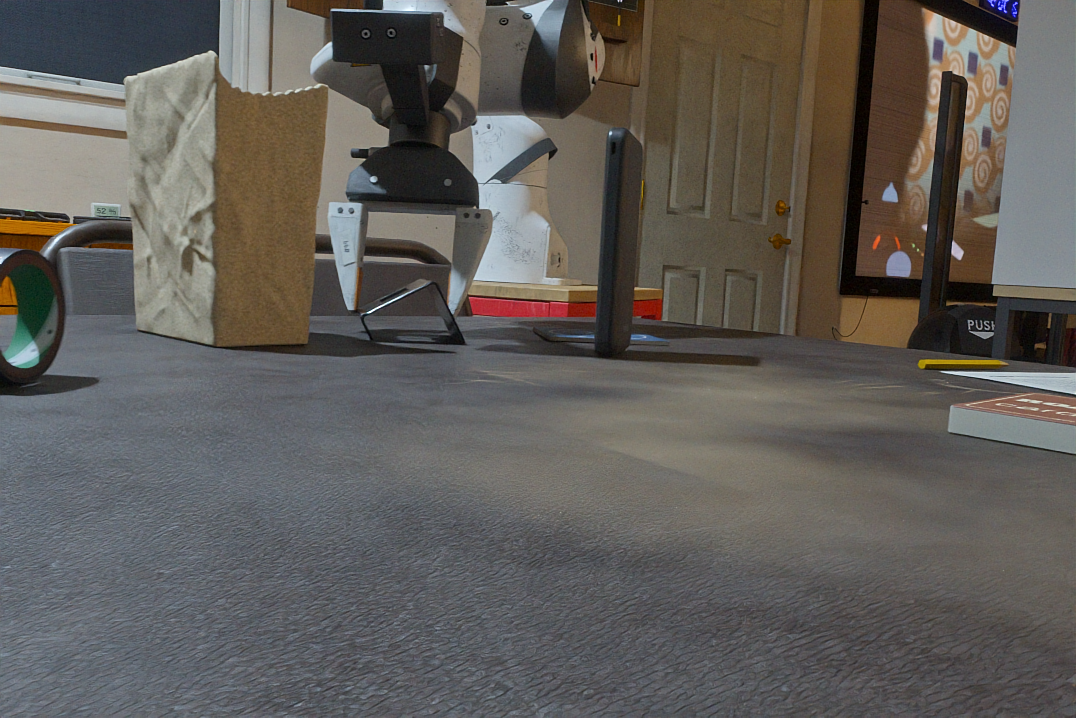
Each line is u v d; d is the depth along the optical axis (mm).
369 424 312
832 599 165
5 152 1957
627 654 137
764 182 3594
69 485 214
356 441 283
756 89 3481
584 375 485
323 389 386
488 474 248
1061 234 2313
